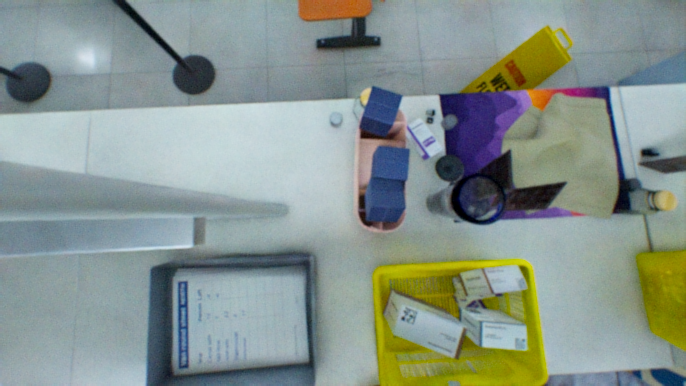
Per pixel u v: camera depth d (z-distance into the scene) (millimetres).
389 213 358
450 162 495
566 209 503
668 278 443
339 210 503
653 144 526
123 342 469
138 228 184
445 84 1606
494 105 532
